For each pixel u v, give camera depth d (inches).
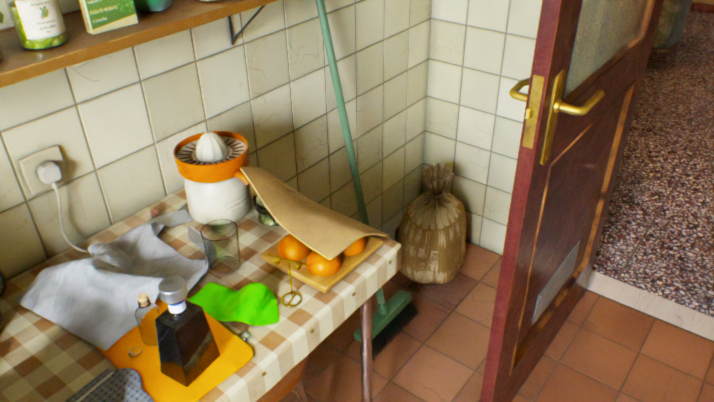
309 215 49.40
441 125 91.63
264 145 65.19
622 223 102.97
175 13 43.34
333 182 78.35
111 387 37.46
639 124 134.79
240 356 39.50
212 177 48.78
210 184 49.85
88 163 48.82
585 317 84.13
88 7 38.48
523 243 52.62
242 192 51.66
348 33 70.36
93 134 48.30
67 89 45.29
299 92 66.89
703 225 102.24
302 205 50.97
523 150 47.13
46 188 46.24
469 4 79.74
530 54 77.59
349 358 78.25
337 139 75.81
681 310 85.06
